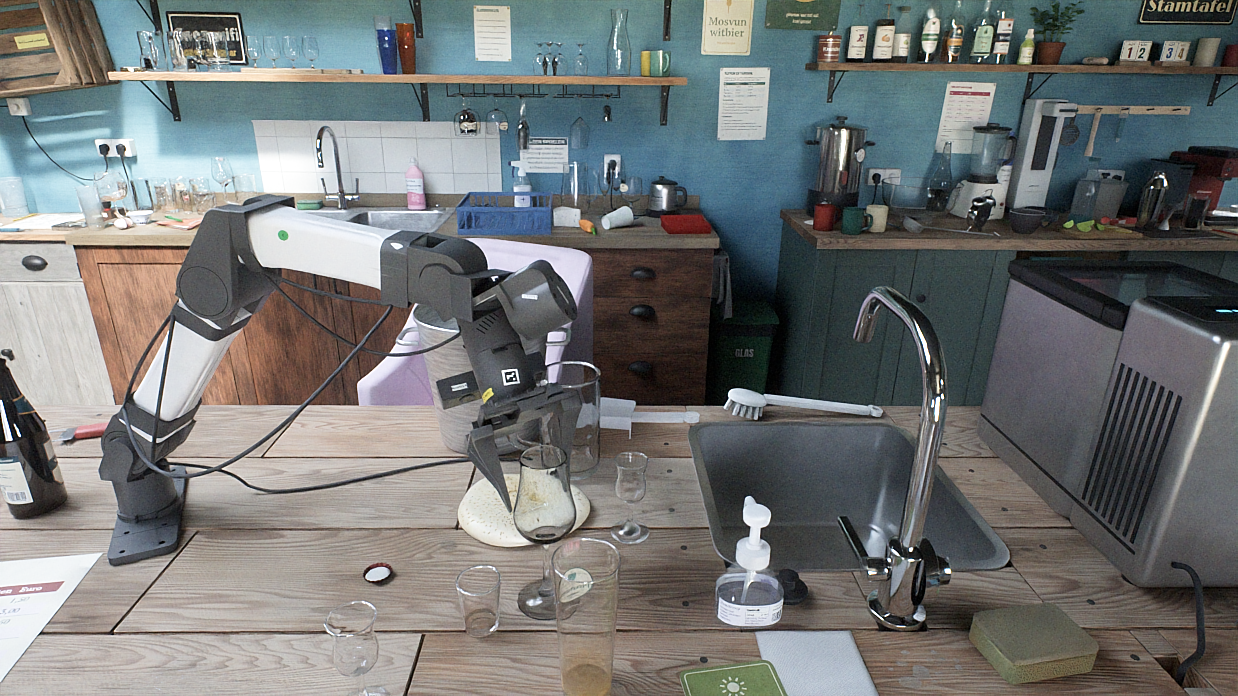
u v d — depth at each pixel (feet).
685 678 2.220
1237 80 10.023
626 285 8.996
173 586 2.599
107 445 2.736
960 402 9.752
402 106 9.968
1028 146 9.884
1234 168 9.378
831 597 2.577
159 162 10.191
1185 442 2.350
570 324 6.476
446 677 2.224
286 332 9.180
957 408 4.022
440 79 8.927
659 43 9.725
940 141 10.257
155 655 2.296
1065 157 10.374
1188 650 2.357
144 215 9.015
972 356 9.504
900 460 3.726
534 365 2.696
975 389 9.654
